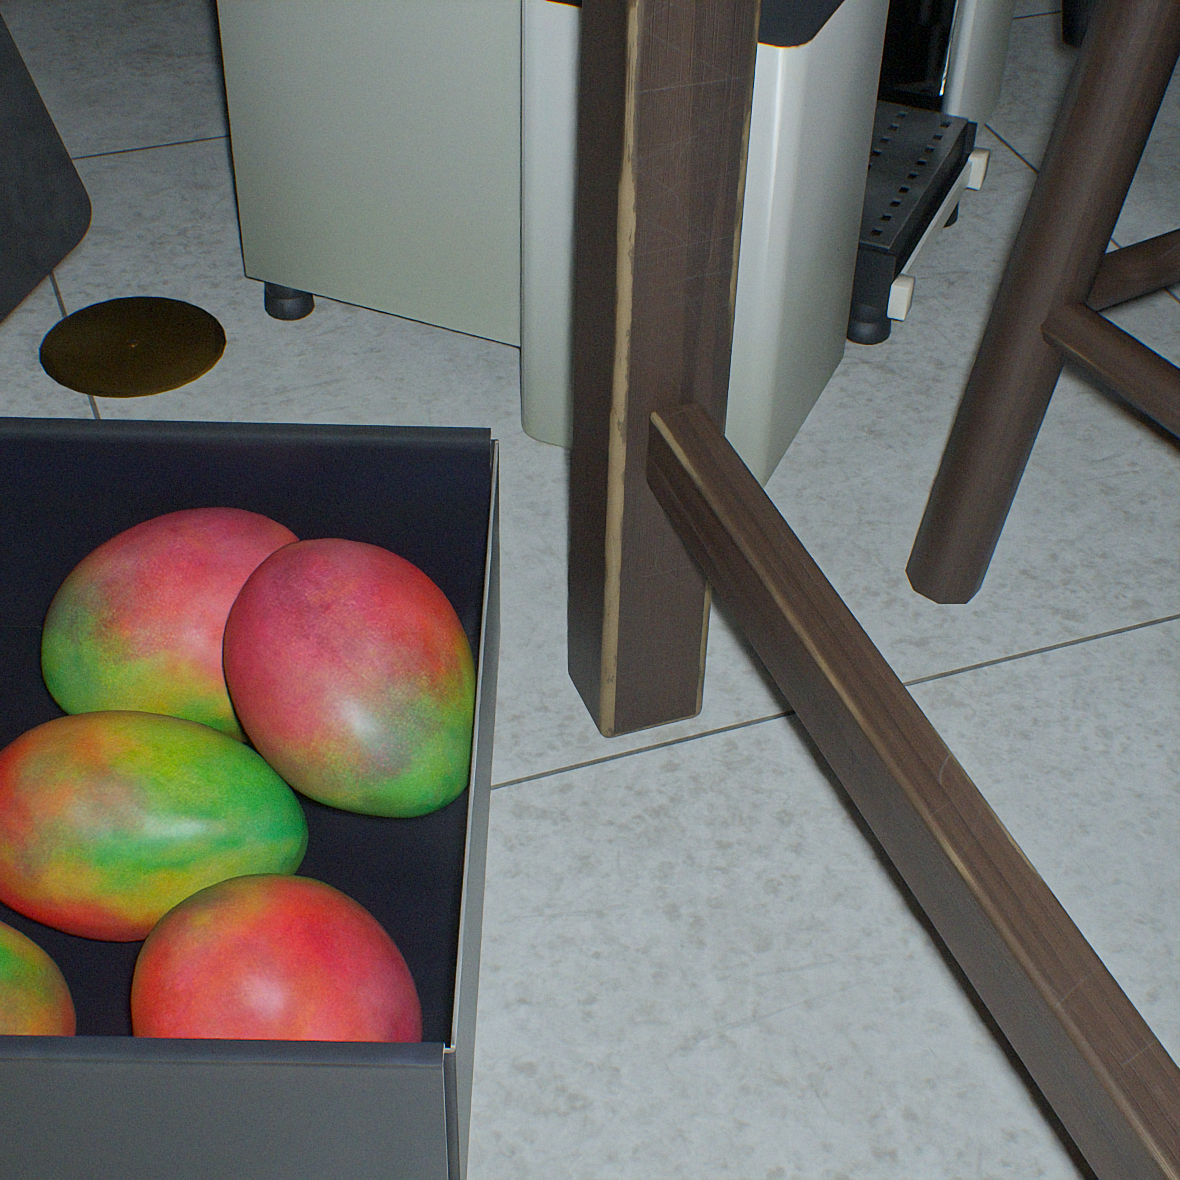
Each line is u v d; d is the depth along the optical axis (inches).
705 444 28.74
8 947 26.01
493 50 37.00
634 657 32.65
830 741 25.48
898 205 45.50
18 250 32.64
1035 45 54.80
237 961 24.77
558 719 34.20
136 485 33.47
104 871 27.57
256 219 41.80
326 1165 24.78
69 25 54.38
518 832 32.19
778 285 35.91
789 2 38.64
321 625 28.40
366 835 31.97
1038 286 32.01
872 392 41.90
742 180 27.42
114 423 32.86
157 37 53.95
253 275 42.80
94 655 31.44
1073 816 32.75
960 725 34.32
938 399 41.76
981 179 46.51
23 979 25.85
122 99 51.17
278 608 28.67
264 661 28.45
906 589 37.04
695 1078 28.66
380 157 39.53
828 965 30.28
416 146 39.02
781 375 37.72
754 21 25.89
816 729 25.84
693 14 25.48
